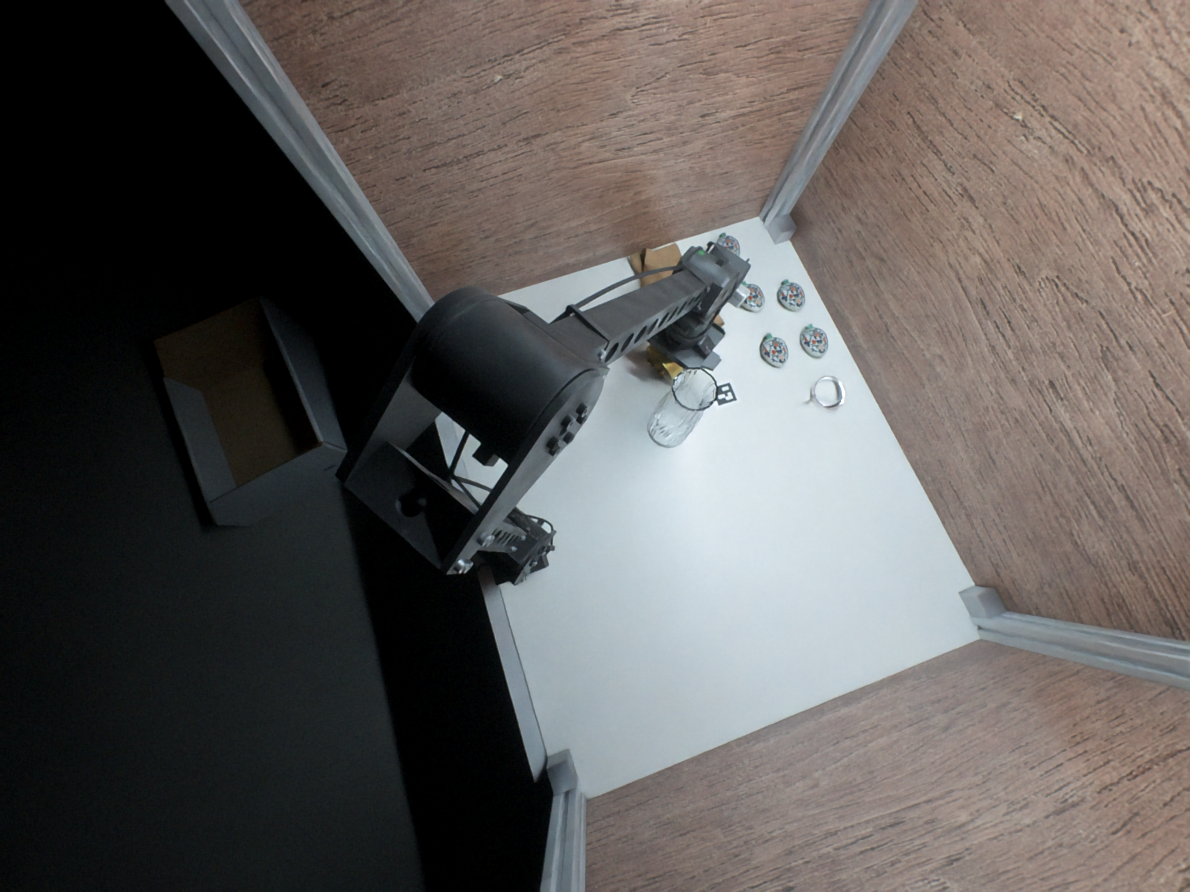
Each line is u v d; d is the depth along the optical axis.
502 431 0.191
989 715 0.515
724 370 0.796
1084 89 0.406
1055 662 0.568
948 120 0.523
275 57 0.390
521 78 0.477
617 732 0.653
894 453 0.760
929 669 0.654
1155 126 0.373
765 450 0.760
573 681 0.670
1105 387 0.463
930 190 0.570
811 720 0.631
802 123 0.681
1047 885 0.323
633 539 0.722
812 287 0.839
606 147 0.599
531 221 0.681
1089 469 0.501
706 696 0.666
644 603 0.698
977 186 0.516
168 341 1.348
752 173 0.751
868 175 0.650
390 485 0.215
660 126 0.596
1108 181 0.411
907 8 0.516
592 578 0.707
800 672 0.675
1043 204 0.462
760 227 0.872
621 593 0.701
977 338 0.574
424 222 0.613
